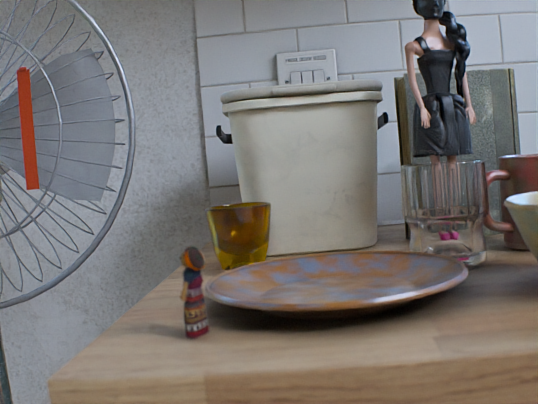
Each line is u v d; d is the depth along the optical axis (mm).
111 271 976
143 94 952
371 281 516
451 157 655
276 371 336
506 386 327
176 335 423
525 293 449
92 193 698
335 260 578
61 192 692
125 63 950
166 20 941
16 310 992
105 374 348
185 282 410
